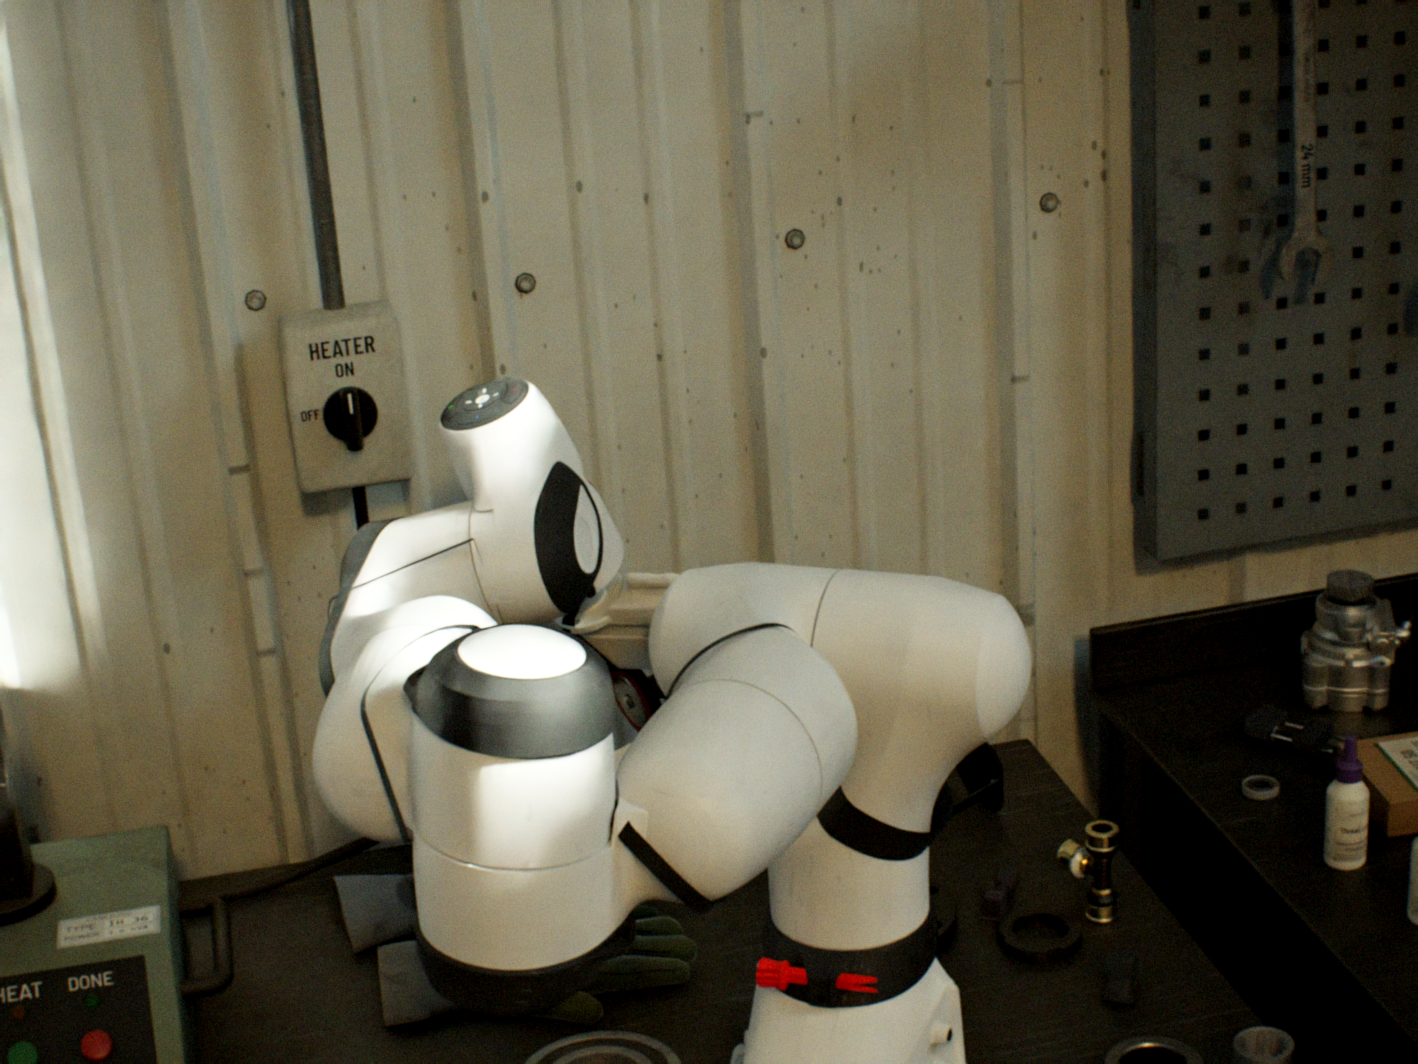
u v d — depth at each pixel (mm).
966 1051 1638
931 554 2064
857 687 1440
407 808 1262
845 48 1890
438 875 1211
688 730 1258
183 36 1751
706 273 1932
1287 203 1967
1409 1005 1576
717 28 1865
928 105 1927
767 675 1324
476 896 1202
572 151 1868
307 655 1964
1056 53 1938
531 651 1196
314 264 1849
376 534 1609
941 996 1557
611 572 1713
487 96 1826
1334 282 2003
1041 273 2002
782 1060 1509
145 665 1933
